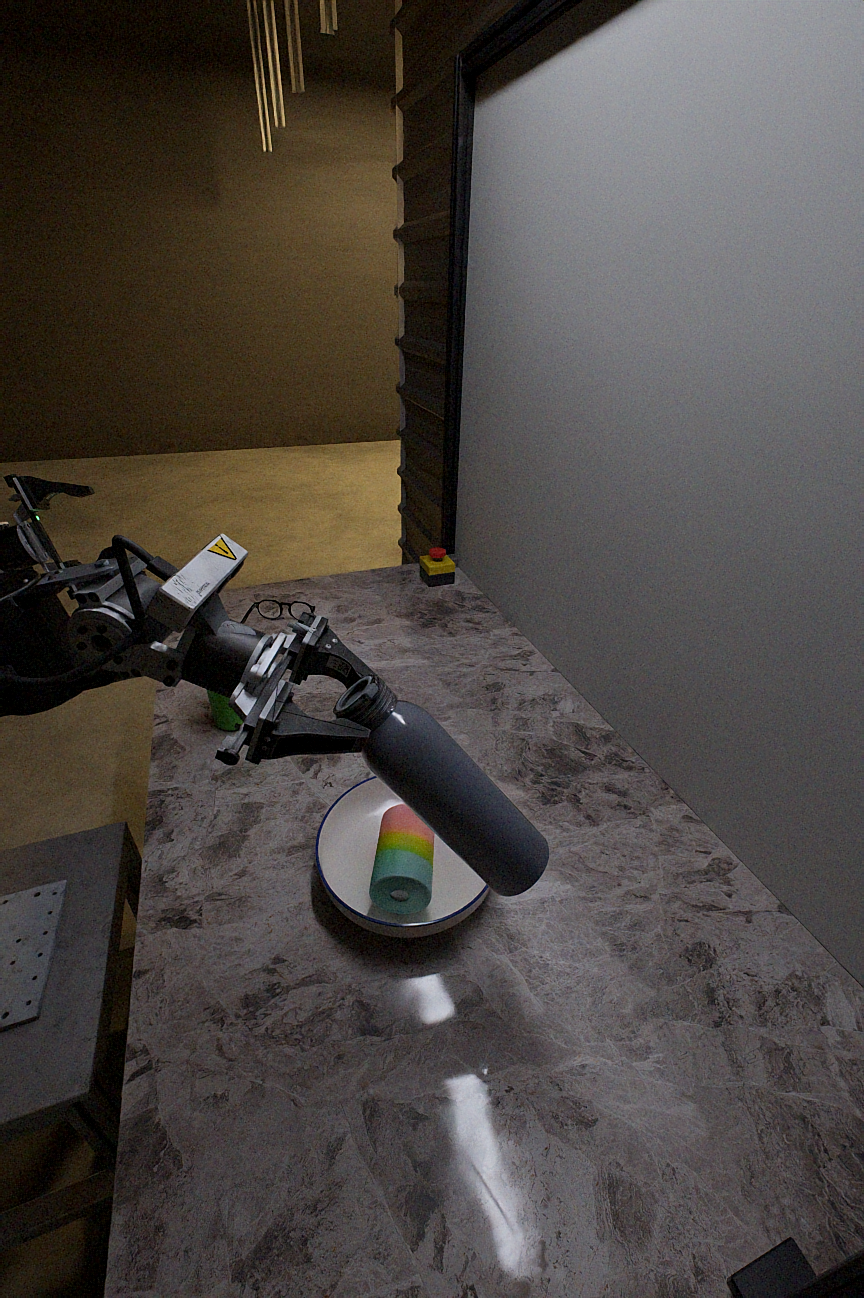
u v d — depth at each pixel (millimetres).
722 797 713
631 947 608
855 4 443
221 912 634
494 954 599
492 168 964
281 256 4681
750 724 652
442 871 672
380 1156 460
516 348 989
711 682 696
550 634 1050
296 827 734
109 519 3707
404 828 633
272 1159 457
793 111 497
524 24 774
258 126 4233
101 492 4178
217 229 4459
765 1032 542
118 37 3793
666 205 638
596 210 745
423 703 958
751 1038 537
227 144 4228
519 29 787
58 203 4098
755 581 612
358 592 1304
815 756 581
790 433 547
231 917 629
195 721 909
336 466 4907
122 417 4901
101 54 3806
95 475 4540
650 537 753
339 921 627
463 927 623
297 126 4304
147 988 565
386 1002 557
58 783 1753
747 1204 441
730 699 673
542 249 869
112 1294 397
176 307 4628
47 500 762
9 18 3610
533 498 1023
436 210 1519
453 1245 419
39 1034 757
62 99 3852
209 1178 447
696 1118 485
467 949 603
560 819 753
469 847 452
